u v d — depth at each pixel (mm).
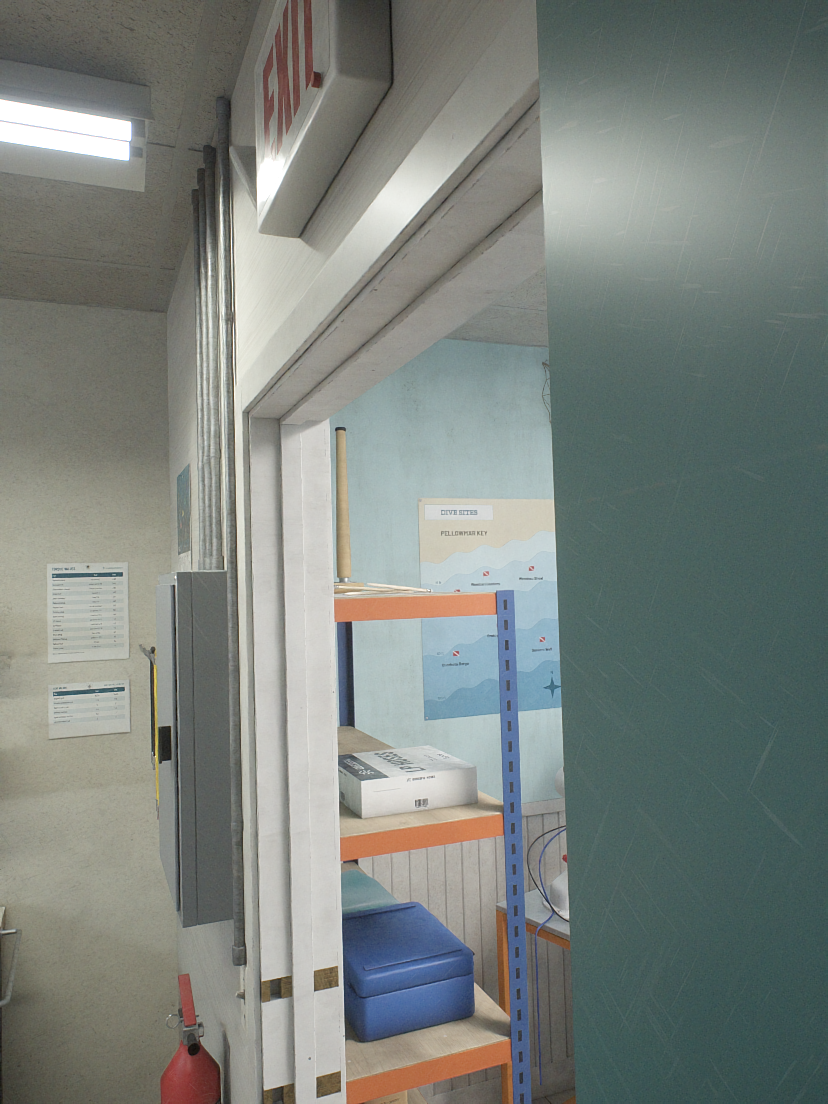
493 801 1600
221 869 1394
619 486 286
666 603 258
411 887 2648
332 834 1276
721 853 232
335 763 1293
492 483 2829
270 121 874
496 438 2844
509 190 548
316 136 744
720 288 228
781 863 208
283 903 1243
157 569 2405
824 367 190
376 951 1608
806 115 194
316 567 1288
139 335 2418
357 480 2647
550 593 2890
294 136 778
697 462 240
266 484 1265
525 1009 1516
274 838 1243
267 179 891
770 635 210
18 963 2221
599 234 297
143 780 2362
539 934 2272
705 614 237
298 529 1270
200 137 1502
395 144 669
